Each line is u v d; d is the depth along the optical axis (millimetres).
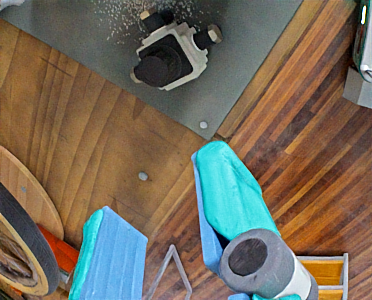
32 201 523
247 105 303
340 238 1428
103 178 433
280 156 1304
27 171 489
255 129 1277
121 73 328
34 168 482
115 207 460
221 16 261
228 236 70
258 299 56
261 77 283
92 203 475
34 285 528
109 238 108
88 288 89
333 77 1050
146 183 409
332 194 1313
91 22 305
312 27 983
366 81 823
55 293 787
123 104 353
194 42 243
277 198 1428
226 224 72
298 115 1179
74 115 388
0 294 1070
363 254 1433
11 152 484
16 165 481
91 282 91
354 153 1174
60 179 471
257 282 56
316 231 1456
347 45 968
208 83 301
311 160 1262
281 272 56
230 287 59
